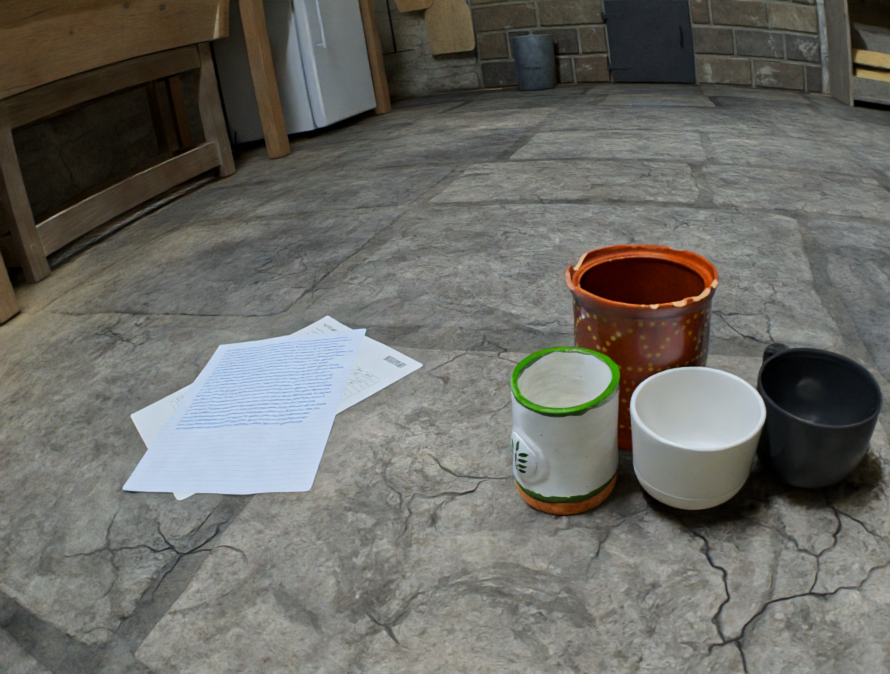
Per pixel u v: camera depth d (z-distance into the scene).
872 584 0.310
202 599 0.403
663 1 2.626
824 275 0.719
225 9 1.766
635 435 0.402
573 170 1.316
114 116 1.980
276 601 0.397
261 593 0.405
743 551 0.371
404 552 0.428
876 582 0.311
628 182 1.180
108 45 1.352
